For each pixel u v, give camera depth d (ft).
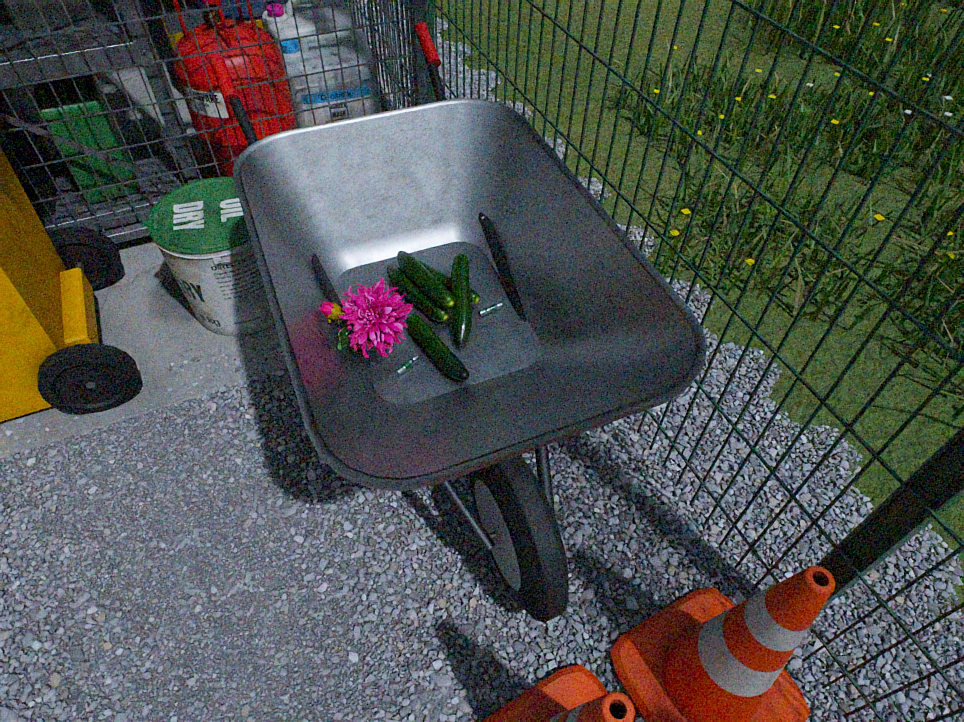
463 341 4.093
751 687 3.235
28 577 4.243
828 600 3.566
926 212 6.818
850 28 9.633
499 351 4.121
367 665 3.935
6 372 4.616
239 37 5.814
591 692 3.783
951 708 3.835
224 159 6.381
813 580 2.637
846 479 4.840
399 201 4.649
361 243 4.638
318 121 6.999
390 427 3.439
